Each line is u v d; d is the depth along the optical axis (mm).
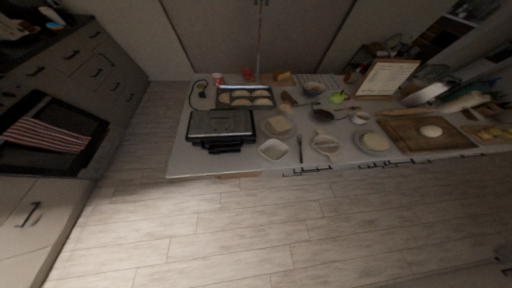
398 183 1448
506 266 998
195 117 514
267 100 721
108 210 1109
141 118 1664
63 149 925
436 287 876
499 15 1697
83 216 1073
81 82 1126
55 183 922
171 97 1915
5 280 708
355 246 1104
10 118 754
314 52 1934
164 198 1191
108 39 1397
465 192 1450
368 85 782
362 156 602
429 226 1233
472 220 1293
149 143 1483
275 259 1019
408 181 1470
